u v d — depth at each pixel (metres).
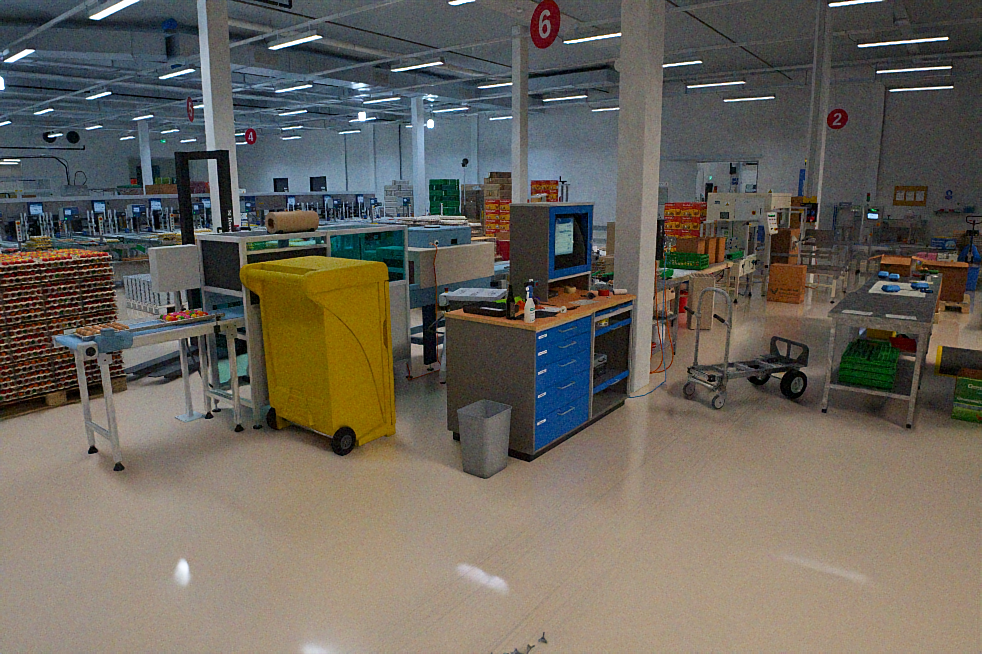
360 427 4.487
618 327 4.921
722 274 10.175
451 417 4.593
